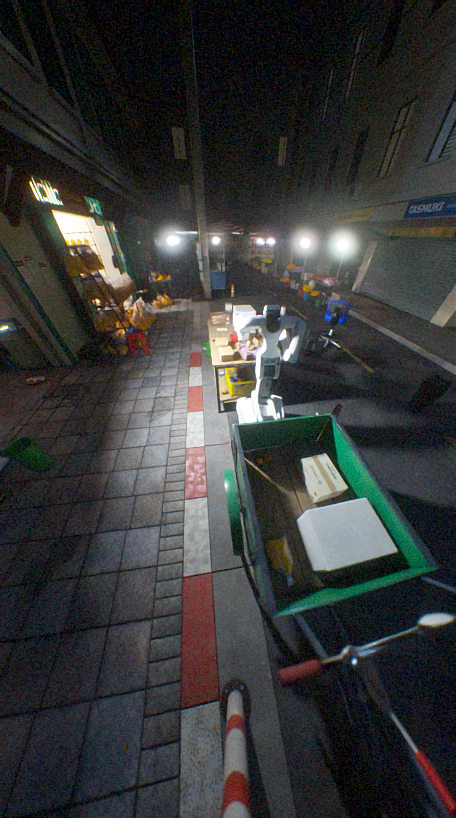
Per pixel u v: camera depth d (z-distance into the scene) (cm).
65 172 165.1
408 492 175.7
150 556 138.2
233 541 107.5
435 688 91.9
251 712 87.7
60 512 158.0
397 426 239.9
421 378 327.3
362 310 597.8
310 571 101.5
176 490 177.4
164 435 225.2
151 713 86.8
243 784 47.5
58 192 315.1
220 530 152.9
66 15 359.6
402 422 245.4
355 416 252.6
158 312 577.9
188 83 363.8
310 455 158.6
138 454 205.1
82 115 400.5
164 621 112.5
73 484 177.3
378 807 65.7
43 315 276.5
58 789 70.5
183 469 193.5
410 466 196.7
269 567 103.0
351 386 303.2
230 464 198.6
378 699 61.9
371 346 420.6
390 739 64.5
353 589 75.3
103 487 176.4
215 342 216.3
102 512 159.9
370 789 72.0
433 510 162.8
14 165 116.2
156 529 152.1
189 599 120.7
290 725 84.8
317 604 67.6
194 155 440.0
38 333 290.2
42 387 291.8
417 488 178.5
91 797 69.8
